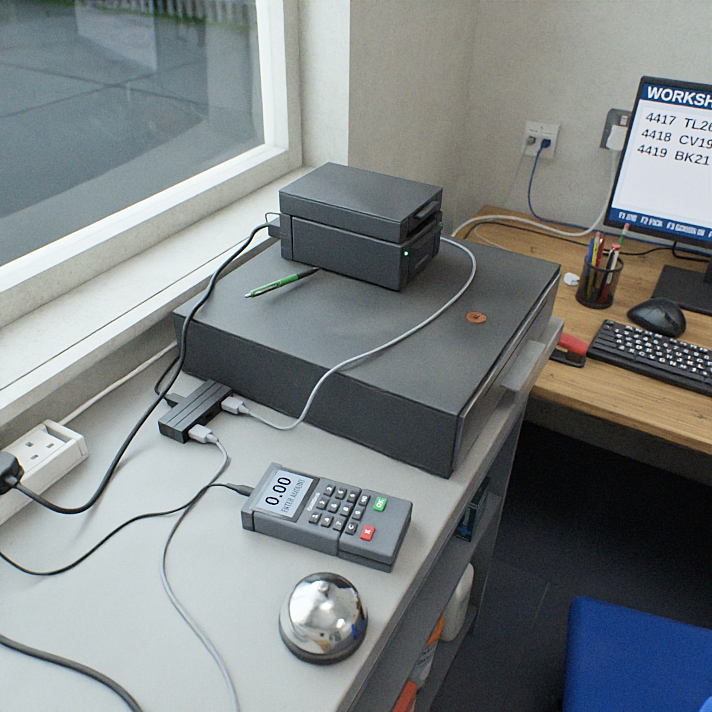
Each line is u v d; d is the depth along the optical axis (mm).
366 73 1291
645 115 1367
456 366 794
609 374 1261
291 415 867
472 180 1923
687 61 1514
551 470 2081
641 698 1045
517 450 2151
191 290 982
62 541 704
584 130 1700
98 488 756
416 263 947
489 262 1010
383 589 665
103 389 928
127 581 666
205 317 869
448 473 776
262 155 1296
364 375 776
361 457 815
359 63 1256
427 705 1365
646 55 1548
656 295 1477
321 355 806
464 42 1665
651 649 1111
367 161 1407
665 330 1352
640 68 1567
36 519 727
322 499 716
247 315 875
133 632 622
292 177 1335
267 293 922
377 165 1454
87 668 587
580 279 1479
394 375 777
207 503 751
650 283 1549
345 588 615
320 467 800
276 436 842
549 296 980
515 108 1758
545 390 1225
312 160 1378
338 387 794
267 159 1282
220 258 1053
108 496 756
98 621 630
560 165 1776
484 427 864
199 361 907
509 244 1698
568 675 1084
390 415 774
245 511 704
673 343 1317
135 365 970
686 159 1371
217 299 906
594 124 1681
